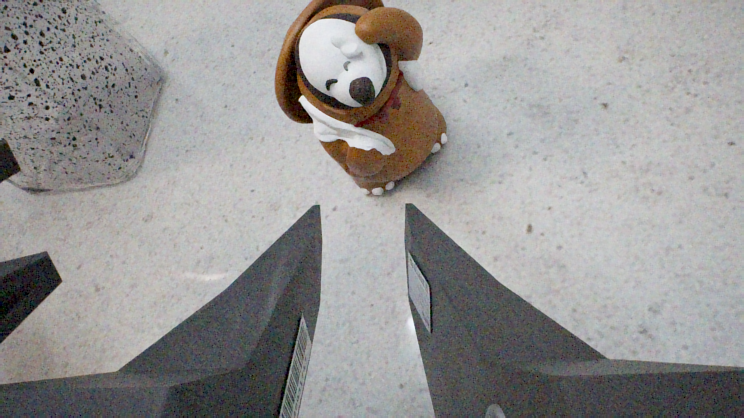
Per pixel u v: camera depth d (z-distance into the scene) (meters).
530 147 0.207
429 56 0.242
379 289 0.202
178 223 0.249
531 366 0.064
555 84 0.215
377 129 0.182
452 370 0.090
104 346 0.233
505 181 0.204
